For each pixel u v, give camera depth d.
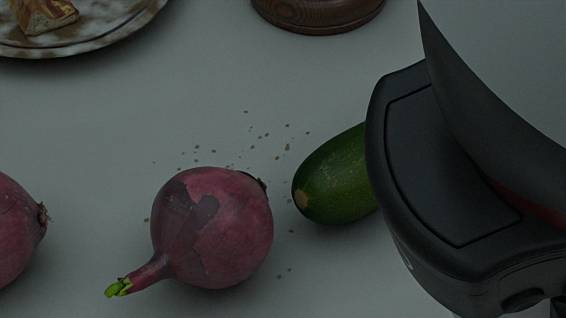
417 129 0.364
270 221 0.806
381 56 0.979
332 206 0.828
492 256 0.349
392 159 0.362
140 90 0.956
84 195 0.887
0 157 0.912
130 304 0.825
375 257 0.850
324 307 0.823
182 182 0.796
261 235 0.795
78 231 0.866
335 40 0.991
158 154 0.913
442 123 0.364
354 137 0.847
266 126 0.930
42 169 0.904
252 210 0.791
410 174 0.360
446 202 0.355
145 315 0.820
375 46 0.987
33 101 0.949
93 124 0.933
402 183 0.359
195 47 0.987
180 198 0.789
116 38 0.966
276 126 0.930
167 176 0.899
